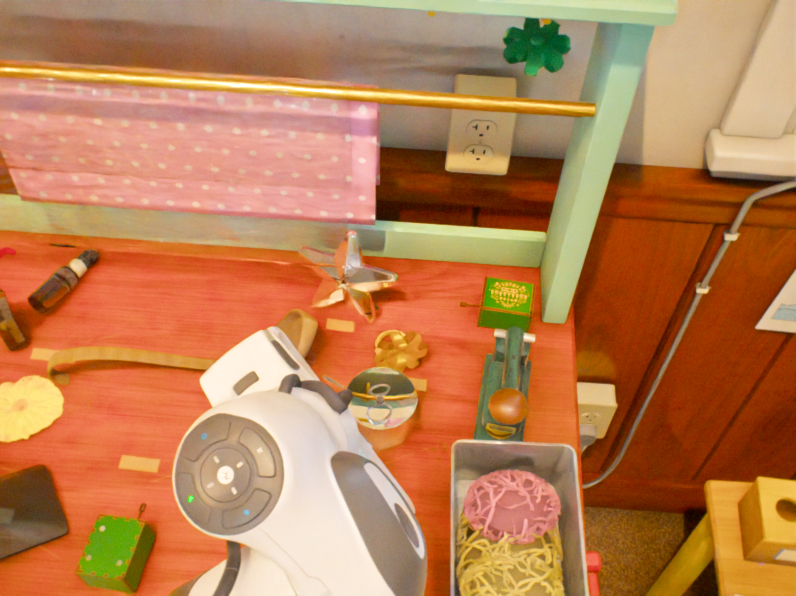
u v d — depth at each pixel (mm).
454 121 1048
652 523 1954
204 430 539
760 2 978
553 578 918
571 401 1091
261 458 524
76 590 941
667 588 1698
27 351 1111
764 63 1019
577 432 1069
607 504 1957
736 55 1036
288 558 535
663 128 1131
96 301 1158
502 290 1137
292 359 698
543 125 1140
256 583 559
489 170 1108
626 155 1172
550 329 1152
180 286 1176
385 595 548
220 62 1094
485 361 1107
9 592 938
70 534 976
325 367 1109
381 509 563
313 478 545
